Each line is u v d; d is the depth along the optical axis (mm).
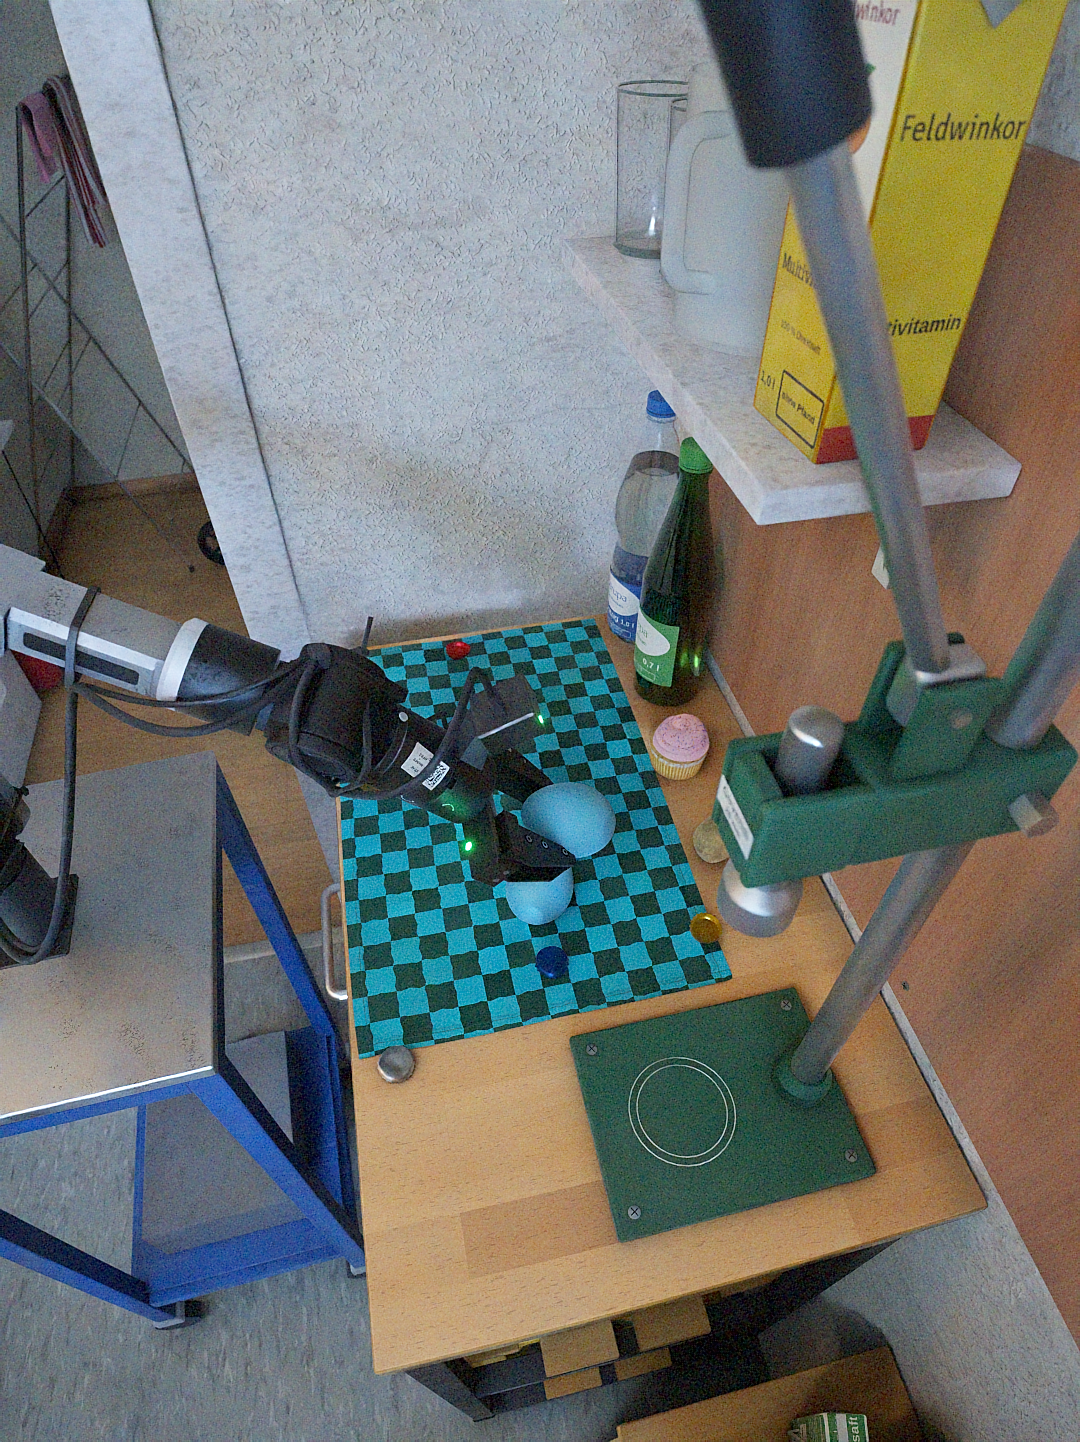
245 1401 1190
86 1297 1281
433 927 728
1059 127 376
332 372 817
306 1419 1176
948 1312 650
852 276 180
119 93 615
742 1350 1236
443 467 918
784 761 315
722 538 843
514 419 895
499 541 1004
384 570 998
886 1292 758
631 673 960
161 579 2645
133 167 652
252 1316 1268
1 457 2487
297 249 731
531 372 862
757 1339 1199
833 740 299
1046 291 389
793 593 709
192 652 473
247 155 671
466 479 935
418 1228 563
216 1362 1224
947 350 390
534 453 930
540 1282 540
